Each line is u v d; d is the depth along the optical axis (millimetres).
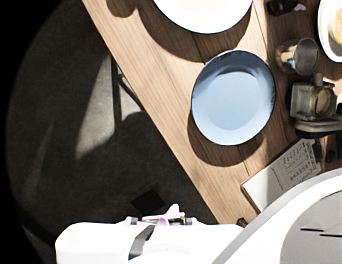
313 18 418
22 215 1017
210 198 523
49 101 877
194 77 376
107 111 1012
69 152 1013
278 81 453
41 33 734
